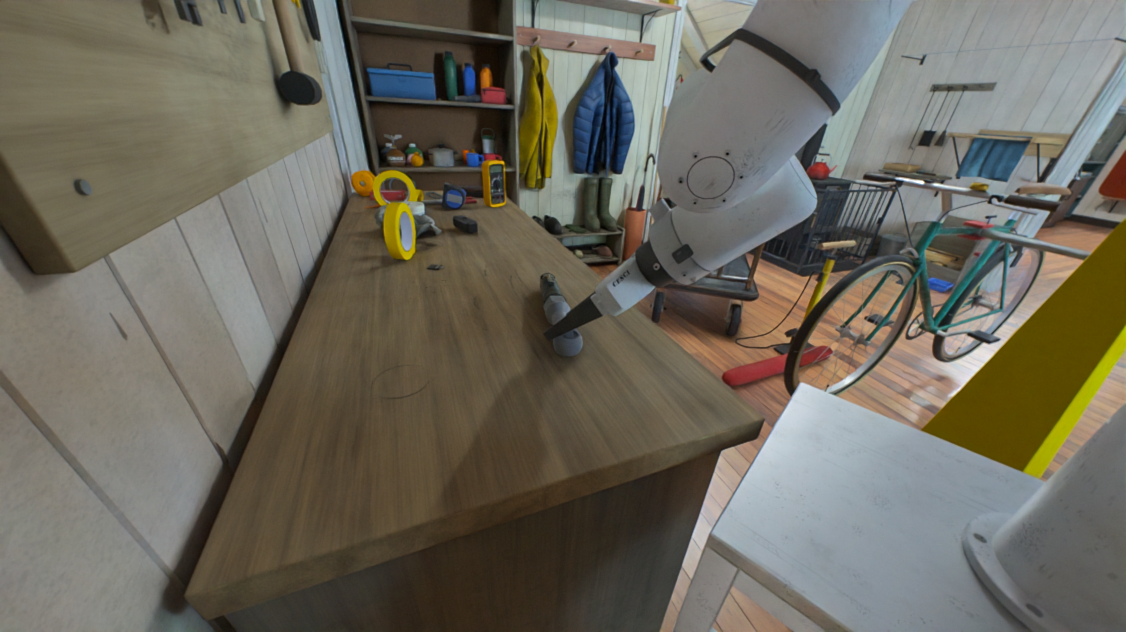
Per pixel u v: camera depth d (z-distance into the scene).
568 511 0.405
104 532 0.232
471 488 0.340
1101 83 2.618
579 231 3.068
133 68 0.296
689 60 4.672
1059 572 0.268
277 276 0.582
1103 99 2.609
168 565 0.277
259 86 0.575
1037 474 1.154
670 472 0.447
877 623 0.272
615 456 0.380
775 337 2.374
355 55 1.960
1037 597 0.280
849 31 0.197
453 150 2.667
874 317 1.882
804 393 0.501
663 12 2.630
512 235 1.011
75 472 0.220
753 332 2.415
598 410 0.437
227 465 0.373
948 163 3.411
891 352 2.291
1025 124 2.960
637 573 0.545
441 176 2.716
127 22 0.297
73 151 0.229
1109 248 0.906
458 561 0.375
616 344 0.564
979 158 2.982
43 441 0.205
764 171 0.249
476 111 2.607
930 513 0.353
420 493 0.333
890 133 3.779
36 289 0.214
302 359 0.491
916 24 3.474
